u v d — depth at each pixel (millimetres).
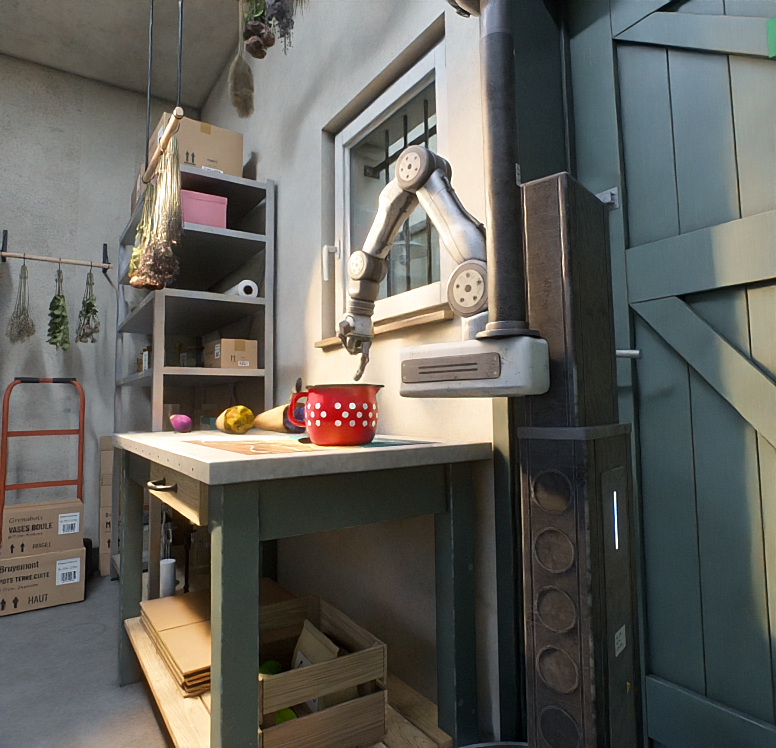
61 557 2548
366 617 1650
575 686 703
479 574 1245
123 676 1784
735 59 1067
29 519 2501
